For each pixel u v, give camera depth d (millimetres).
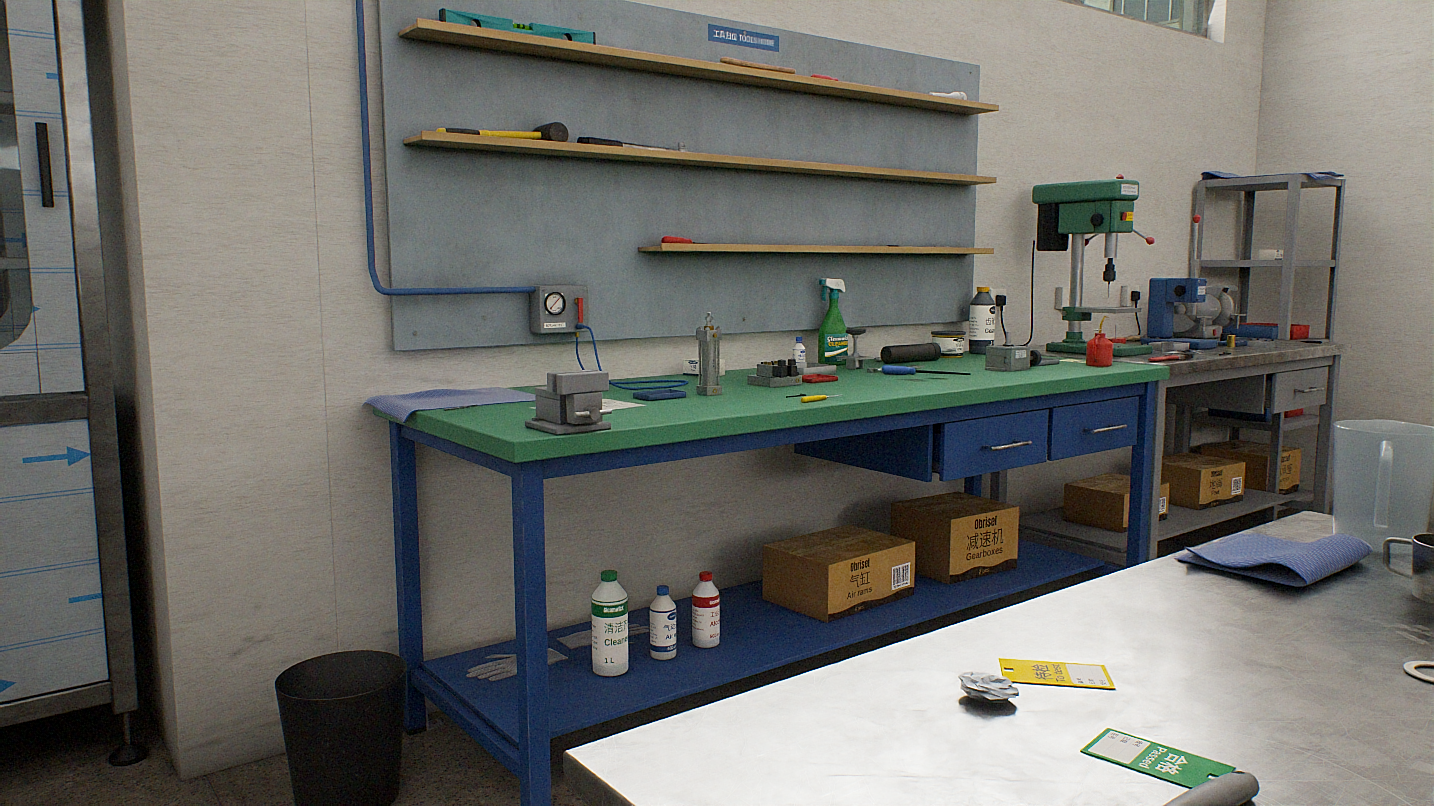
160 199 2104
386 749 2099
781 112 3020
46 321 2148
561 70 2573
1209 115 4573
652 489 2930
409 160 2363
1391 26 4381
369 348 2395
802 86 2964
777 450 3207
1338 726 776
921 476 2627
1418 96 4322
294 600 2350
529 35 2386
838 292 3142
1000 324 3821
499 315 2538
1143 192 4314
